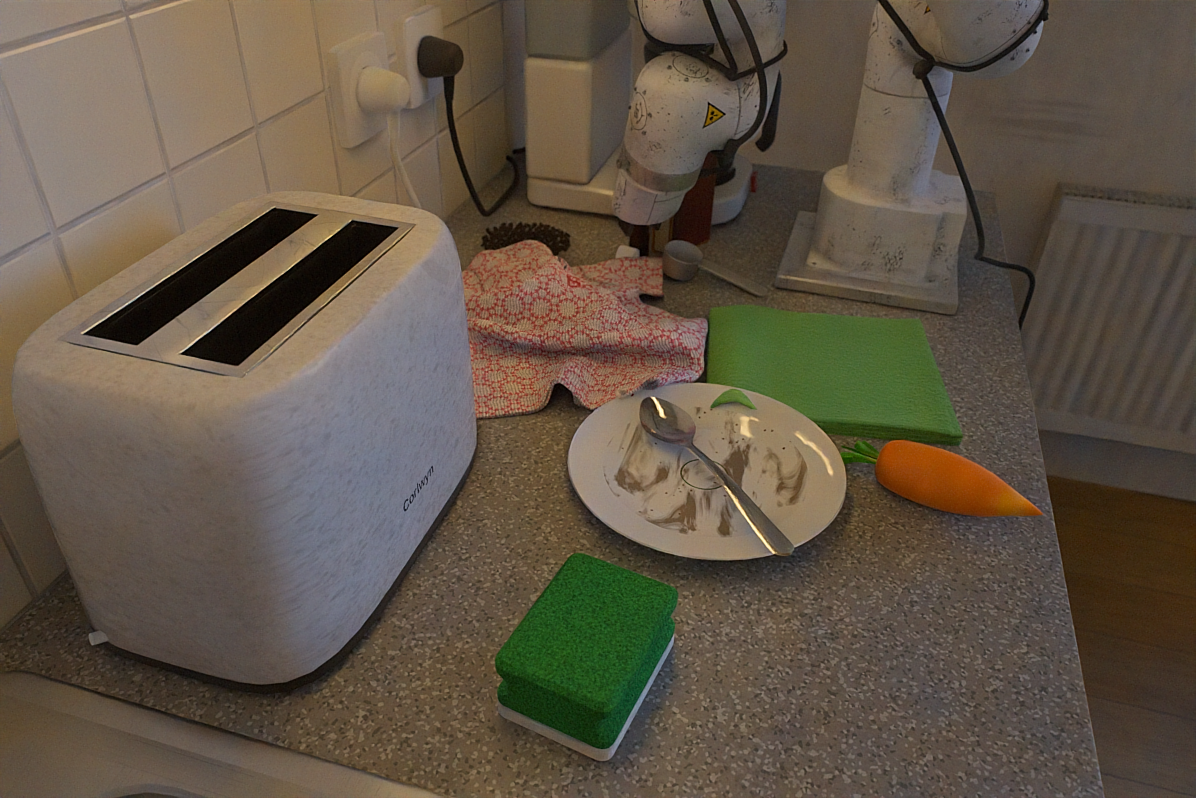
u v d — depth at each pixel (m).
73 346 0.433
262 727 0.482
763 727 0.488
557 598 0.502
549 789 0.456
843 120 1.709
